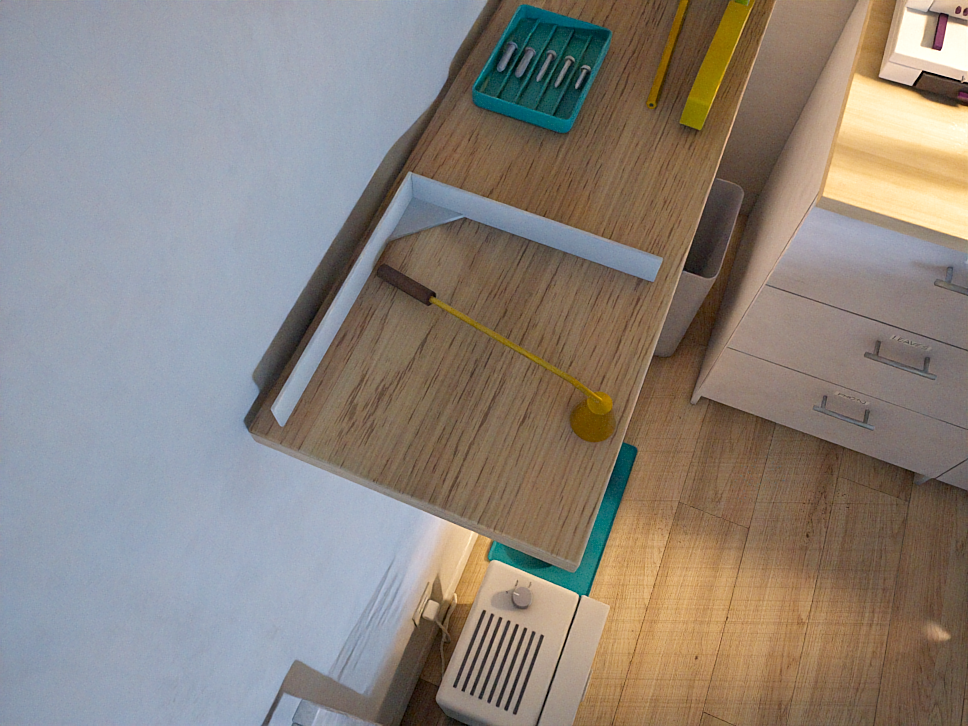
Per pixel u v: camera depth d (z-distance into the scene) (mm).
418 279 480
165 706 474
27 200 238
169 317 333
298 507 579
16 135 226
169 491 386
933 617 1811
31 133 231
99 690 389
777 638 1787
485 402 444
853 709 1719
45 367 271
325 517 654
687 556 1872
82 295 276
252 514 499
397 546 1003
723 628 1797
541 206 508
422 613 1430
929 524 1912
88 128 252
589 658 1350
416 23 473
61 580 325
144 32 260
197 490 414
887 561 1870
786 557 1873
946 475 1836
